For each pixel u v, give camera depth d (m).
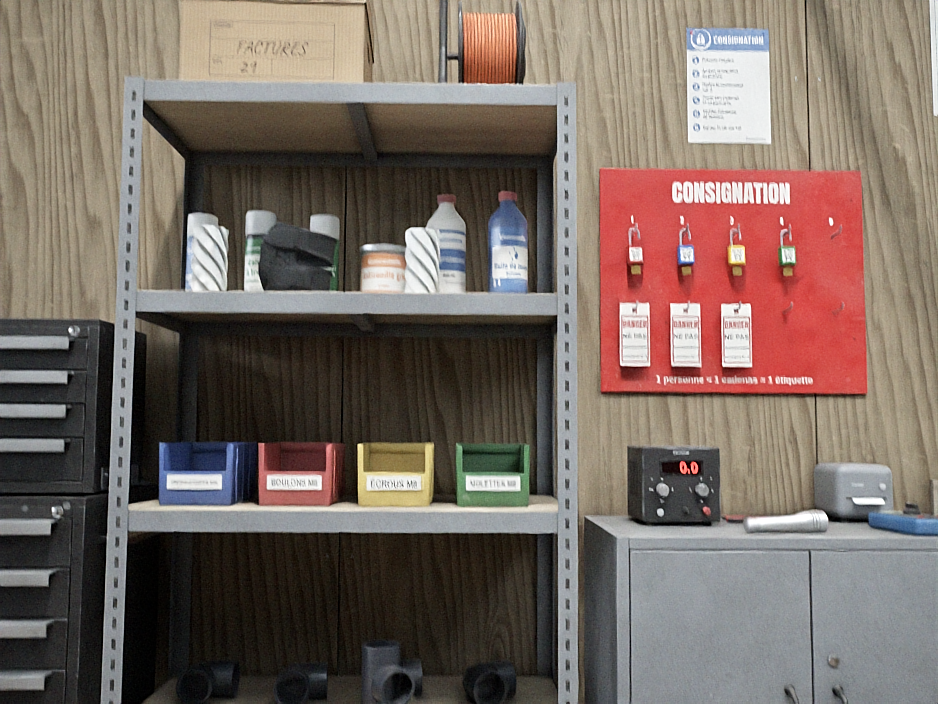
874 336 2.296
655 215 2.302
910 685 1.765
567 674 1.754
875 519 1.947
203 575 2.217
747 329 2.259
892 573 1.782
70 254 2.276
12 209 2.282
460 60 1.977
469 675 1.965
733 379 2.271
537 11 2.349
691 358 2.250
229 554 2.222
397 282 1.972
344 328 2.248
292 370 2.262
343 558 2.227
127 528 1.763
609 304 2.281
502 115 2.010
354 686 2.088
